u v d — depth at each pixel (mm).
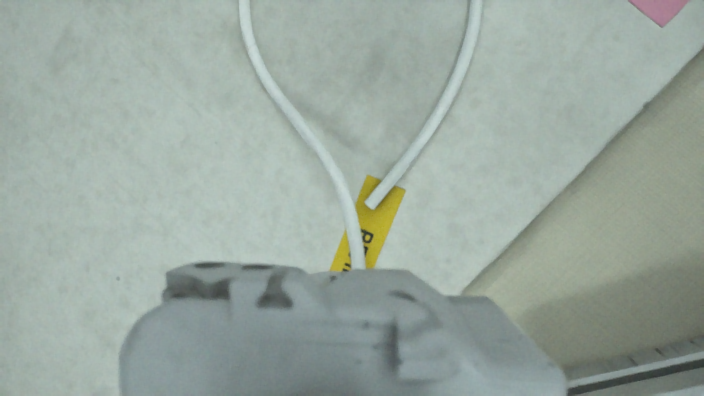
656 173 150
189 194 196
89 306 216
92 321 216
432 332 56
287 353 57
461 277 170
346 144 177
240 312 57
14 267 225
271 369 57
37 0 207
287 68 180
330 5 173
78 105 206
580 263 158
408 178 172
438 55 165
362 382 57
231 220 192
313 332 57
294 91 180
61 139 211
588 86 154
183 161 196
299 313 57
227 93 187
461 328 66
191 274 74
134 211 204
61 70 207
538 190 161
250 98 185
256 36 182
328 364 57
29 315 225
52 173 214
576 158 157
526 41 157
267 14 180
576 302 160
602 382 148
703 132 145
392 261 176
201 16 187
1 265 227
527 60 158
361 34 171
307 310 56
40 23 207
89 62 203
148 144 199
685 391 127
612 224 154
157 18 192
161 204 200
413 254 174
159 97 196
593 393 141
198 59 189
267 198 187
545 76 157
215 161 192
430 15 164
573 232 158
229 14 184
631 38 149
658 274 152
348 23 172
